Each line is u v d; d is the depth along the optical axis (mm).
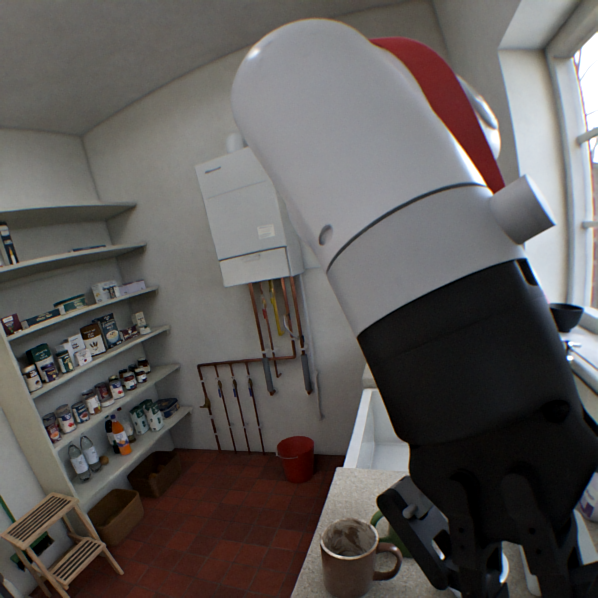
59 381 1714
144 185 1951
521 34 366
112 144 1853
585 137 445
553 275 777
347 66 76
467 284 81
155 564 1920
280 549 1794
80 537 1891
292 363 2213
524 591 375
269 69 87
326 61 77
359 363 2002
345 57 75
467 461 119
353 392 2118
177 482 2623
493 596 130
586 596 82
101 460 2213
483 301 80
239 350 2340
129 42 1022
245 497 2262
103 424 2400
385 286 97
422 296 90
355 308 115
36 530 1568
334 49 75
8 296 1690
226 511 2185
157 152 1785
